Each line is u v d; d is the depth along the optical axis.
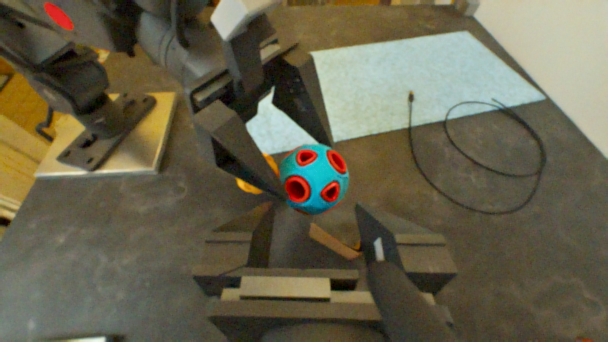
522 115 0.502
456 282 0.327
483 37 0.663
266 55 0.195
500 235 0.363
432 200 0.393
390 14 0.721
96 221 0.362
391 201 0.390
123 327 0.292
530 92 0.537
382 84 0.541
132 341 0.285
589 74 0.465
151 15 0.194
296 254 0.342
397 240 0.117
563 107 0.510
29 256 0.333
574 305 0.315
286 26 0.672
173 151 0.434
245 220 0.147
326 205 0.217
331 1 1.966
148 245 0.345
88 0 0.193
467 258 0.344
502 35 0.639
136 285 0.317
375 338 0.097
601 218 0.382
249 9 0.124
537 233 0.366
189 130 0.461
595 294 0.323
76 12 0.189
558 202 0.395
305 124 0.247
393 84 0.542
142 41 0.205
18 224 0.357
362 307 0.094
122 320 0.296
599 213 0.386
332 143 0.243
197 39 0.191
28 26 0.274
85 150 0.398
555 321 0.305
